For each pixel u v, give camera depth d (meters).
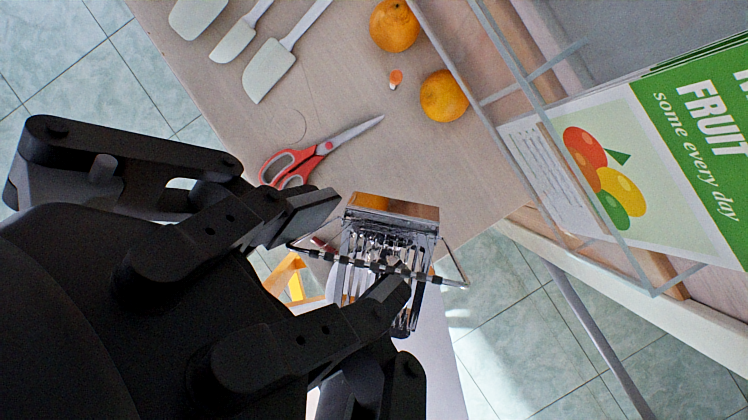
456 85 0.511
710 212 0.170
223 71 0.586
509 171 0.588
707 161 0.156
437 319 0.745
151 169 0.112
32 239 0.075
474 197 0.594
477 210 0.595
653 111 0.165
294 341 0.089
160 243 0.082
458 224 0.598
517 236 0.907
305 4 0.573
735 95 0.131
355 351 0.121
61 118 0.100
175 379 0.073
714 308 0.373
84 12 1.367
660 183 0.187
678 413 1.449
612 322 1.422
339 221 0.603
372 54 0.577
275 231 0.144
